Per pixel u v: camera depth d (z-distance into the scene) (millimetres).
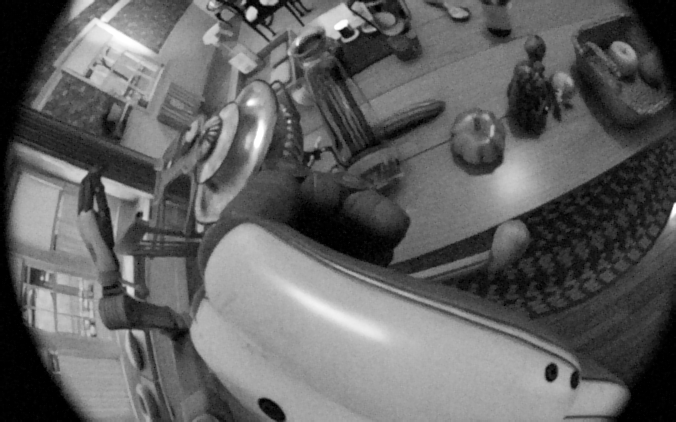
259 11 1776
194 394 432
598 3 283
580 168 306
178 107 2333
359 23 650
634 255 594
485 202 384
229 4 1605
